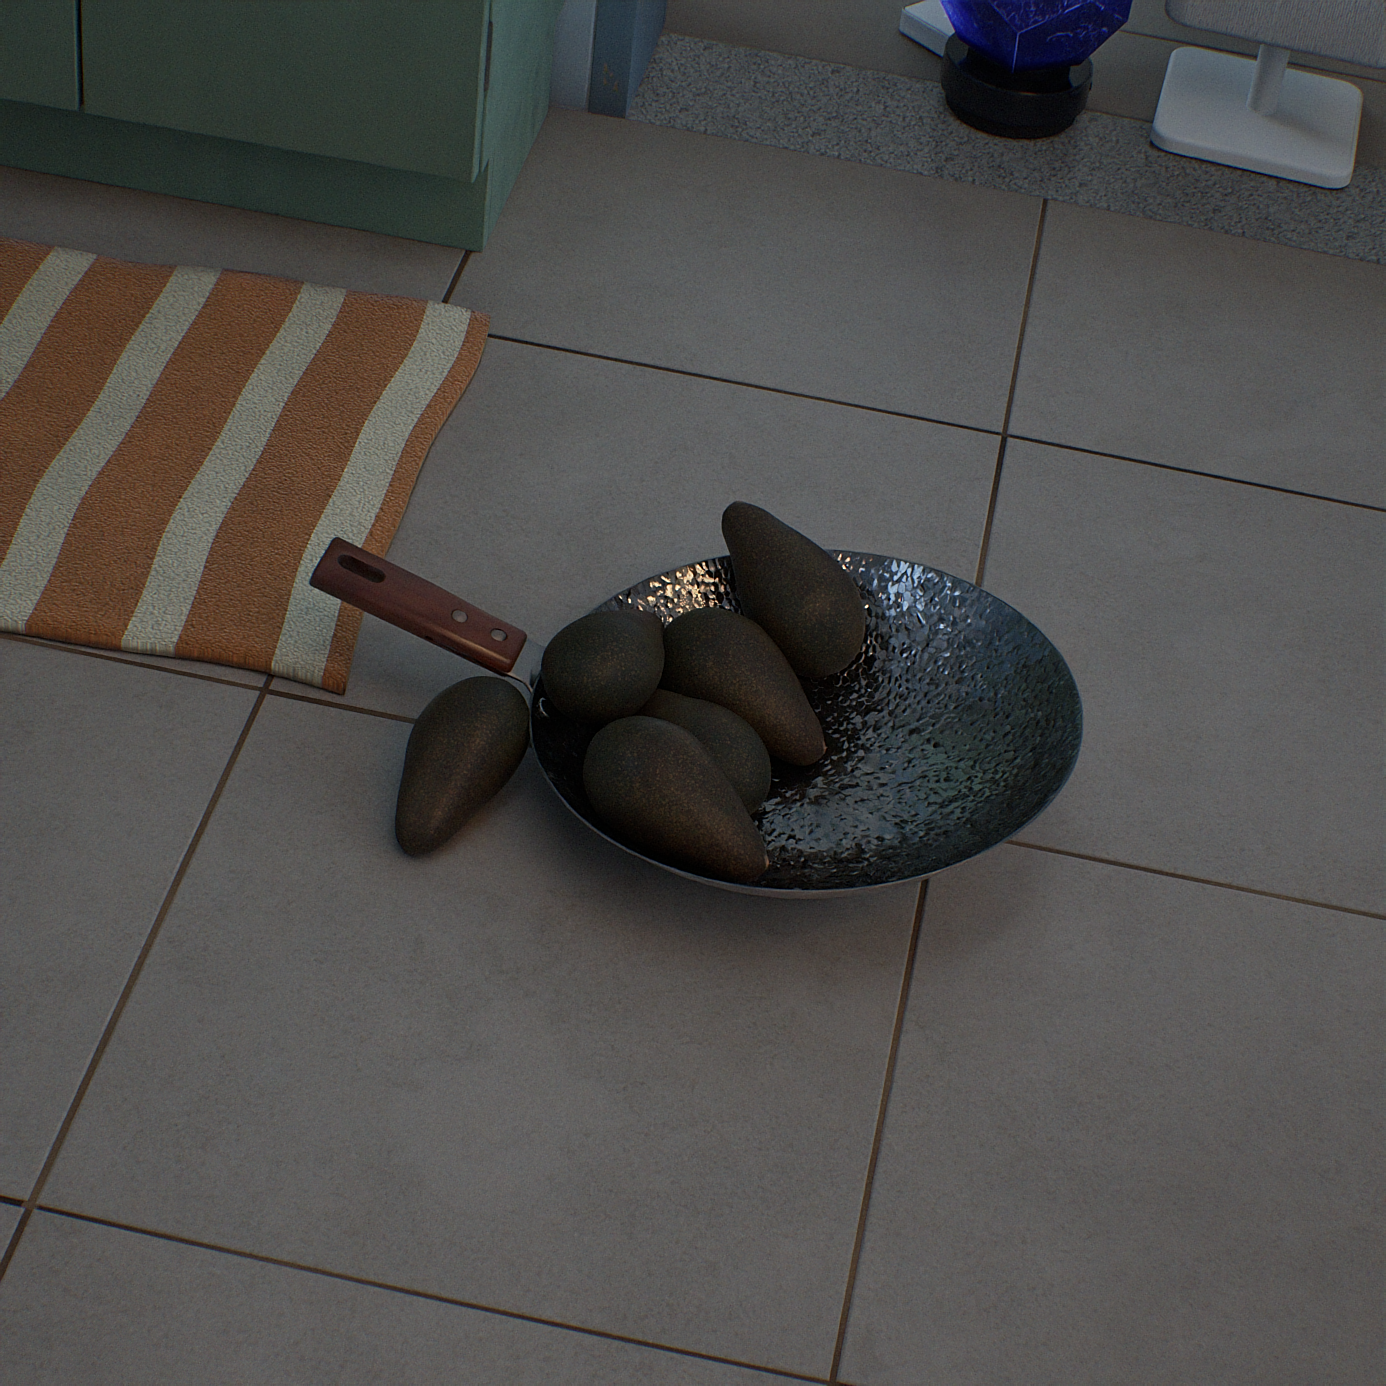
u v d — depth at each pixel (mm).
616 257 2101
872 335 2058
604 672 1619
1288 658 1832
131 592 1749
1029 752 1655
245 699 1703
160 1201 1420
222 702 1699
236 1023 1513
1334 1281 1457
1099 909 1643
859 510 1902
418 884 1604
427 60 1928
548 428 1935
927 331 2069
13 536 1778
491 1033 1527
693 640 1684
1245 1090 1550
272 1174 1441
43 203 2082
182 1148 1447
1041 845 1679
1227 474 1976
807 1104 1512
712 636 1682
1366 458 2009
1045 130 2288
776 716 1679
